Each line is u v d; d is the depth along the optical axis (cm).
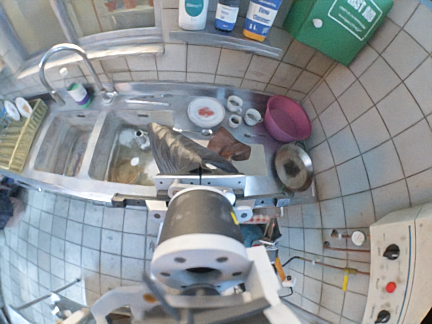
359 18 18.6
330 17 23.2
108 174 70.7
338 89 48.5
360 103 37.6
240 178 12.8
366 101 34.5
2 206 65.9
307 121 67.6
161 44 54.5
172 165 26.8
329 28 26.4
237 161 64.2
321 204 57.9
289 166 65.8
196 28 34.7
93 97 71.9
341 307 24.7
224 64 60.3
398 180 21.4
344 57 33.5
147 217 128.5
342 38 27.5
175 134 31.3
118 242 114.0
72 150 83.5
